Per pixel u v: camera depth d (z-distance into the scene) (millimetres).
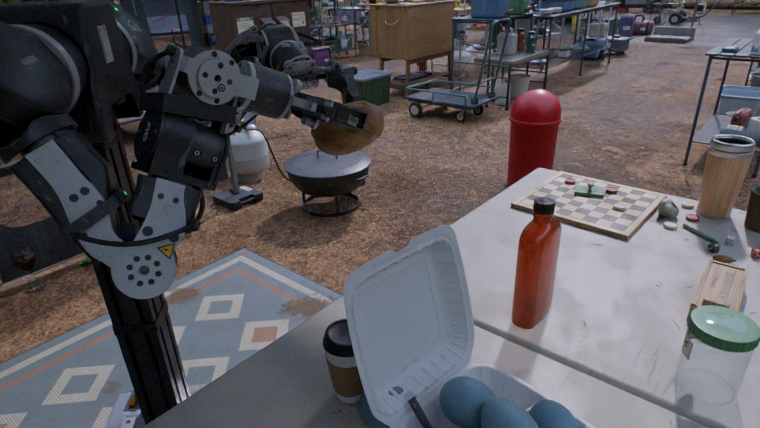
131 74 689
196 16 2701
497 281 964
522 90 5417
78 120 587
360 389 688
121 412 1034
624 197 1264
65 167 486
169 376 816
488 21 4768
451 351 708
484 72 6732
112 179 533
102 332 2032
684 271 976
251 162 3368
